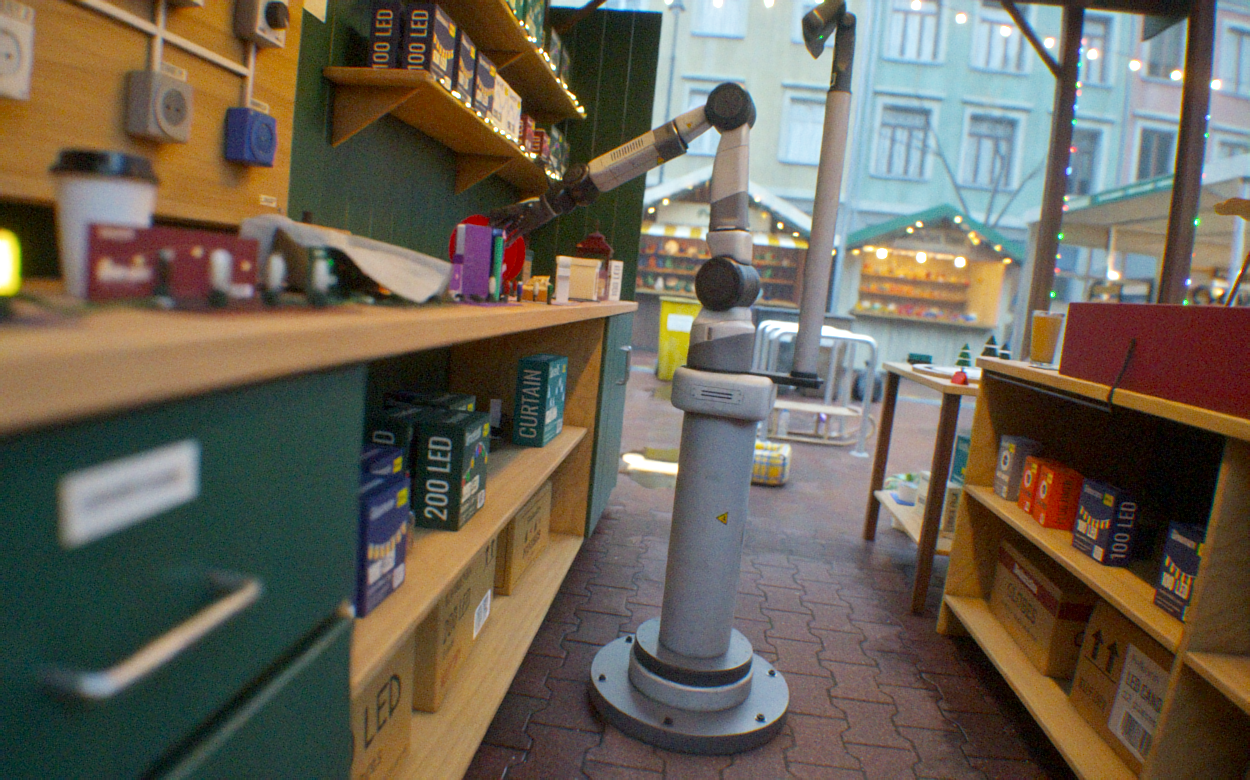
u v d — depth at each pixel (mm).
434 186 2144
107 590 374
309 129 1444
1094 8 2844
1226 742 1099
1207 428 1082
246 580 465
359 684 815
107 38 857
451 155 2246
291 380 544
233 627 498
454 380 2446
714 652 1673
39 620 327
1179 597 1216
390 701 1135
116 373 352
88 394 334
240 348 456
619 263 3014
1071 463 2132
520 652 1651
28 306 470
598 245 2827
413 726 1331
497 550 1928
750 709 1642
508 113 2151
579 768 1450
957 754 1596
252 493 508
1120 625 1449
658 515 3184
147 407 396
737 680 1650
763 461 3865
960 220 11041
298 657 611
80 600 354
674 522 1683
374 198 1770
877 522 3113
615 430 2936
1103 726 1449
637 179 3141
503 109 2091
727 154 1579
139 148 948
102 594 370
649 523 3064
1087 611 1688
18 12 718
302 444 571
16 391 292
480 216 2051
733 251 1580
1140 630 1386
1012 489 2004
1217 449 1798
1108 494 1506
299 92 1389
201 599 459
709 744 1529
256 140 1147
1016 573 1972
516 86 2655
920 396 9259
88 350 332
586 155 3153
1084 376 1551
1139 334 1350
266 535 532
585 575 2444
